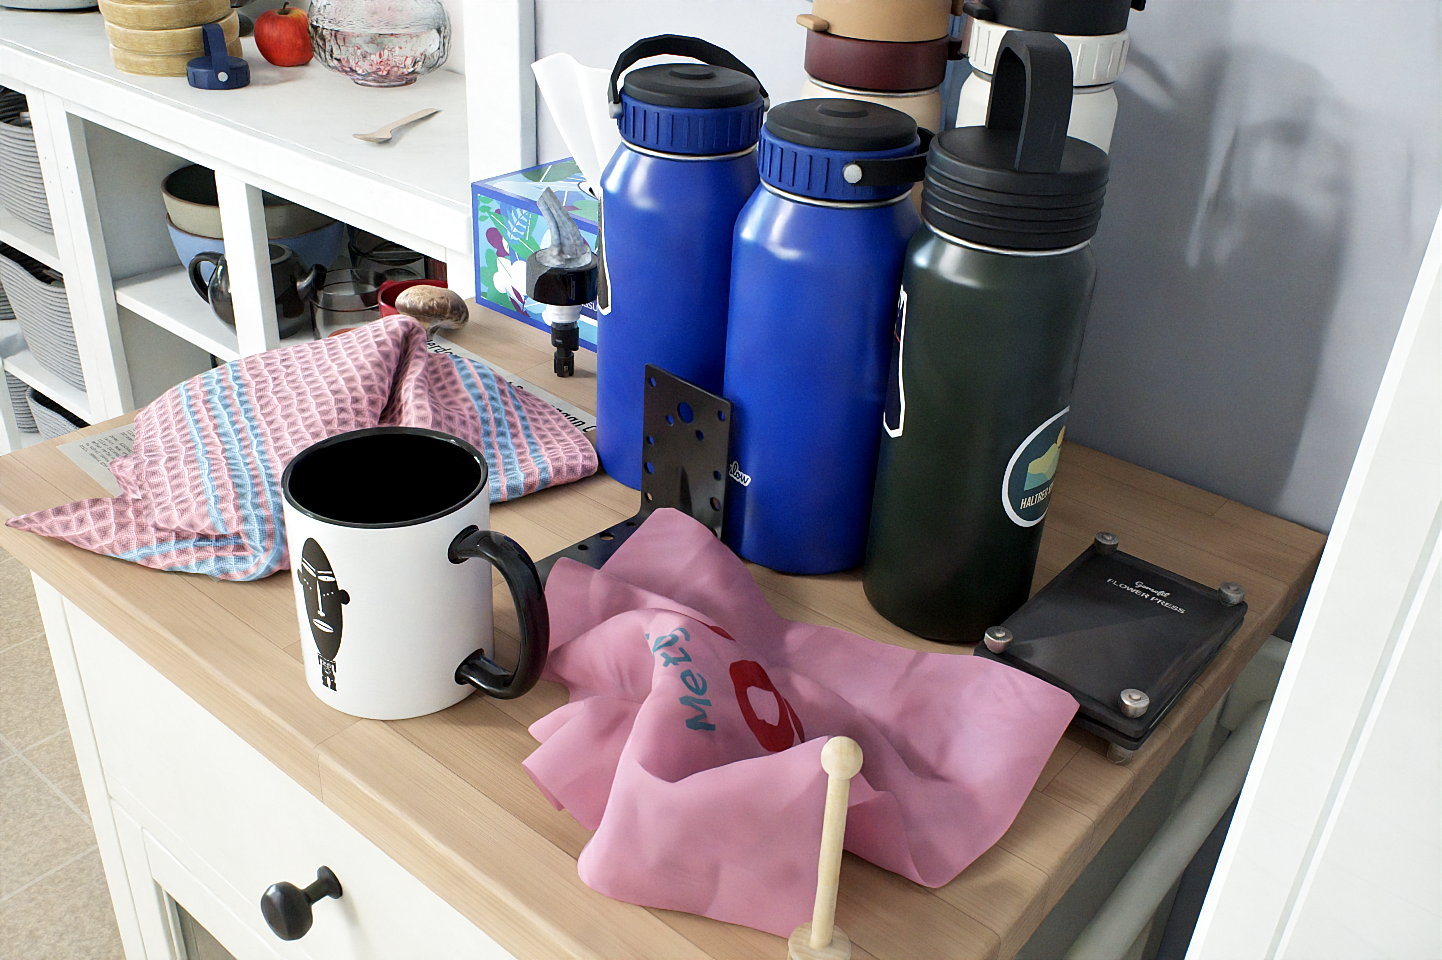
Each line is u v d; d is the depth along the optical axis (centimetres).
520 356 86.0
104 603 61.8
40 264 193.9
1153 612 59.7
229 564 61.8
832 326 58.0
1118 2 59.5
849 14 63.0
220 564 61.8
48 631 75.1
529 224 86.8
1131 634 58.1
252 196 132.5
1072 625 58.5
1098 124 61.9
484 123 102.8
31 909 151.2
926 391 55.3
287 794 61.0
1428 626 22.3
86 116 147.8
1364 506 22.8
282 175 123.1
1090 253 53.9
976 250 52.1
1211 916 28.1
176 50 140.5
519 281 89.5
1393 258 65.4
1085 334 77.8
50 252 173.2
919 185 67.4
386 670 52.7
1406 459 22.1
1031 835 50.3
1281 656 69.5
